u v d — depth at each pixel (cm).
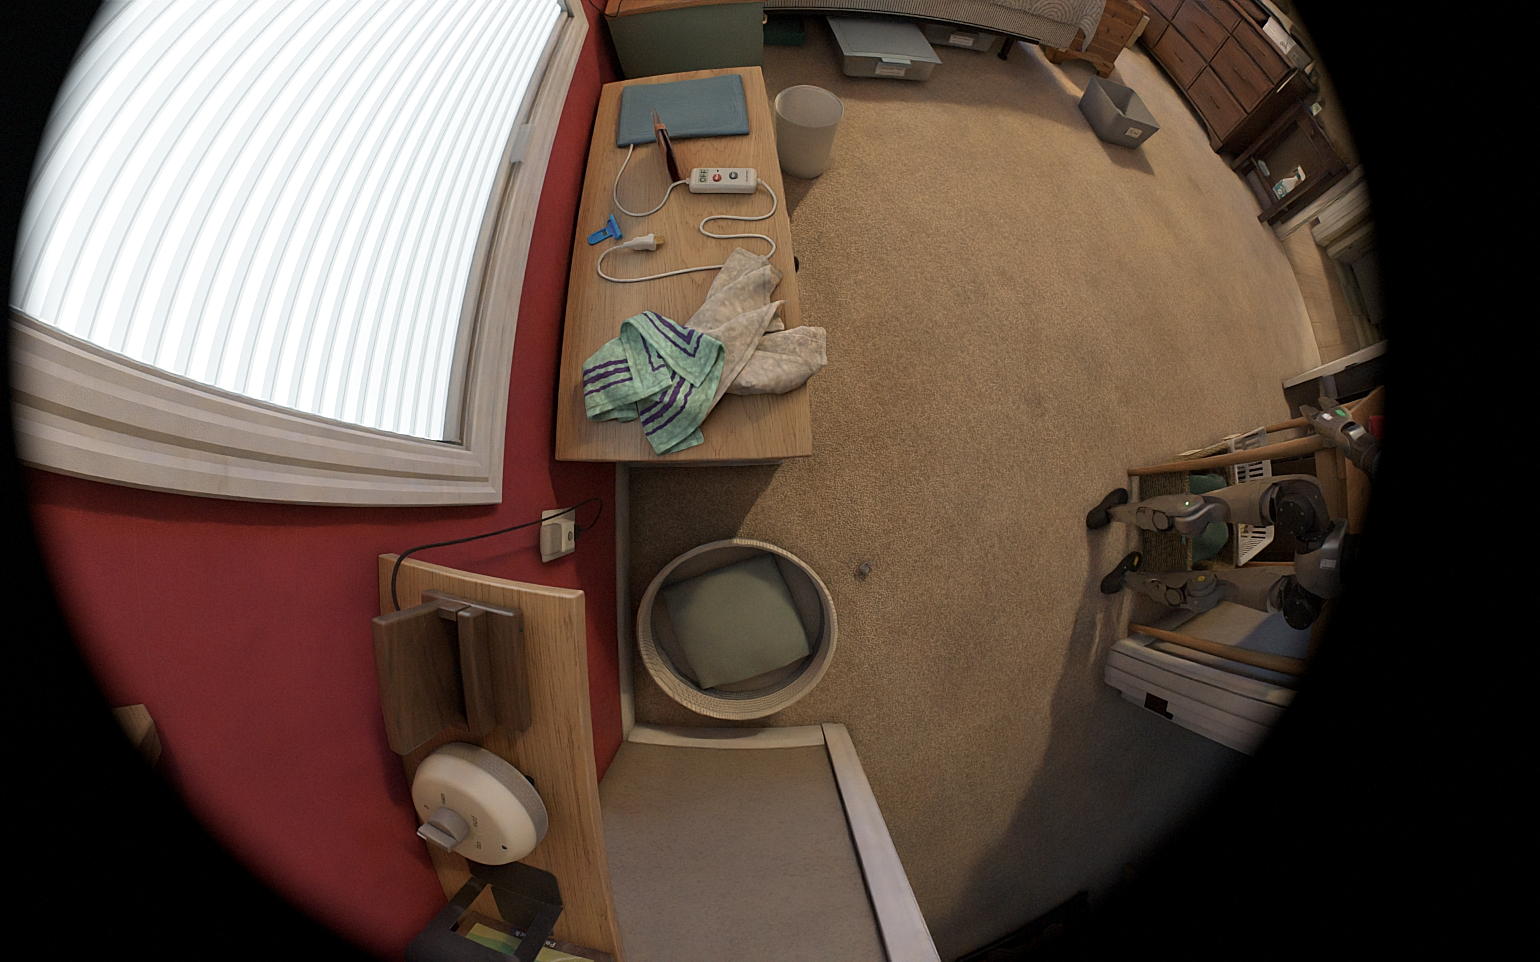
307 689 14.8
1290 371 69.3
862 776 53.1
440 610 21.1
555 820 17.8
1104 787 44.1
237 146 14.8
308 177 21.7
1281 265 84.0
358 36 23.1
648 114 80.6
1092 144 120.7
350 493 23.5
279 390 20.2
